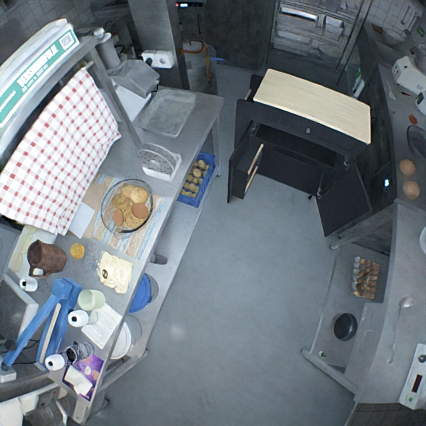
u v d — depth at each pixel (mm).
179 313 1576
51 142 490
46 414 765
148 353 1462
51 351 651
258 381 1347
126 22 2182
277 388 1313
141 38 927
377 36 1566
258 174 1865
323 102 1093
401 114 1102
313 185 1791
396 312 696
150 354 1459
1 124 347
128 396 1318
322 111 1066
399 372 586
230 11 1841
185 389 1347
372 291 1313
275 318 1525
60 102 472
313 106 1081
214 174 1772
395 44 1455
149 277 1324
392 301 716
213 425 1216
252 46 2180
